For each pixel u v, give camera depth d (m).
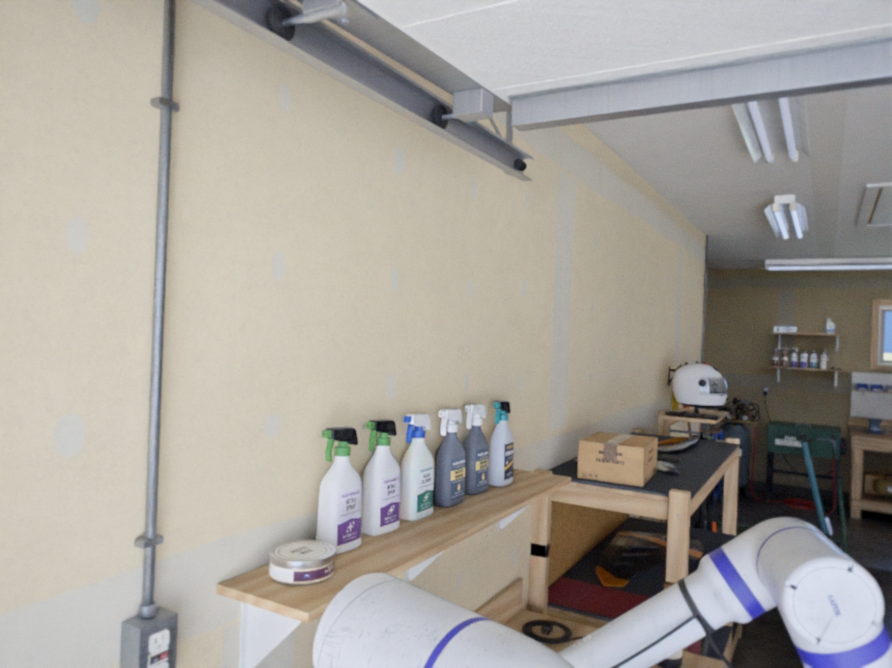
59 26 0.929
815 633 0.865
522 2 0.852
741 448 7.773
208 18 1.147
